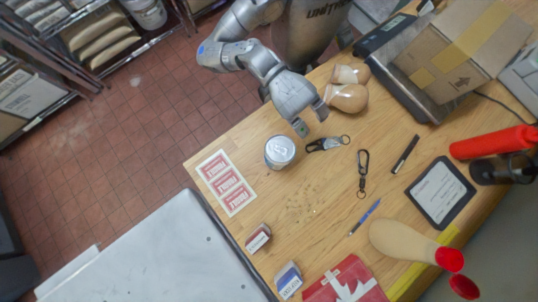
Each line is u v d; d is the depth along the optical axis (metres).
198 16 1.699
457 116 0.521
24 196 1.318
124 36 1.349
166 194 1.337
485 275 0.363
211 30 1.662
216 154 0.490
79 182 1.349
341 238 0.446
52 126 1.448
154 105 1.493
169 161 1.391
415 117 0.508
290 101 0.342
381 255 0.437
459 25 0.361
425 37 0.385
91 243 1.253
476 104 0.531
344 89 0.460
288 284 0.360
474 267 0.393
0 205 1.261
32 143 1.414
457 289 0.228
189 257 0.479
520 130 0.345
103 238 1.262
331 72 0.549
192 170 0.481
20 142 1.415
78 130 1.442
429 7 0.557
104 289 0.458
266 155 0.381
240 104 1.498
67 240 1.254
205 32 1.657
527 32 0.362
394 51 0.496
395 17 0.567
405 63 0.458
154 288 0.461
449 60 0.375
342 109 0.483
